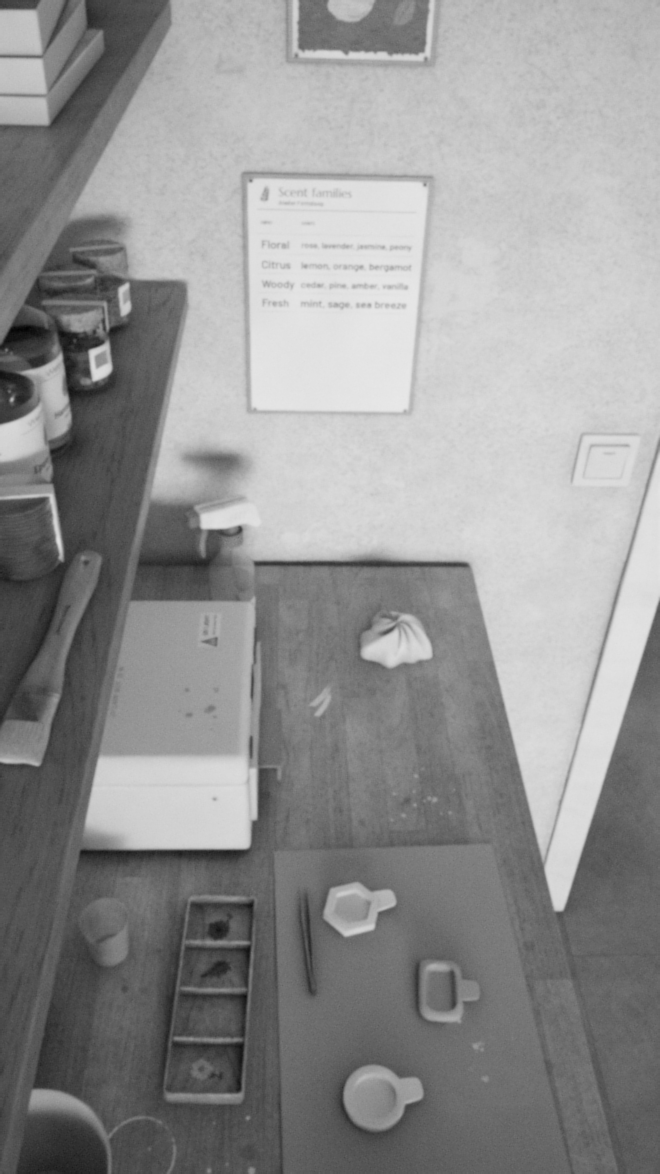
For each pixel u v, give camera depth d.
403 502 1.431
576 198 1.170
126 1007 0.927
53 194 0.501
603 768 1.785
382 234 1.185
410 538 1.471
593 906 2.075
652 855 2.182
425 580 1.457
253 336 1.261
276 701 1.250
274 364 1.286
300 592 1.425
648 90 1.099
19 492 0.715
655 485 1.409
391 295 1.233
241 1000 0.932
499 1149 0.837
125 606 0.733
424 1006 0.924
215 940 0.979
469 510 1.443
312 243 1.189
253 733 1.061
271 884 1.038
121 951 0.972
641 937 2.021
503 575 1.520
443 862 1.064
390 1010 0.931
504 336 1.276
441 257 1.209
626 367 1.308
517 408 1.341
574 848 1.930
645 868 2.154
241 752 0.983
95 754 0.619
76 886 1.029
